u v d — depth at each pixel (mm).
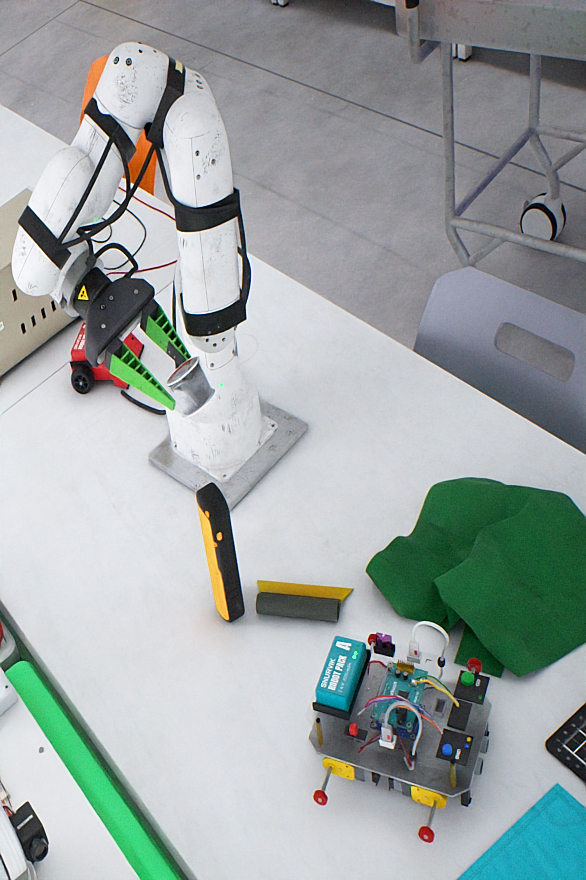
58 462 1840
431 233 3199
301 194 3569
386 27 4076
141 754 1406
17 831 1247
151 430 1807
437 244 3156
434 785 1185
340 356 1758
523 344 2779
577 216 3018
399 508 1514
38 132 2673
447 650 1343
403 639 1376
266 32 4399
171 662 1484
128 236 2219
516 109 3444
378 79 3858
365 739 1250
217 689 1428
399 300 3058
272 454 1654
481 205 3199
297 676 1397
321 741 1262
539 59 2752
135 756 1407
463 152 3398
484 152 3359
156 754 1398
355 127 3711
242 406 1625
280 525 1572
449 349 1736
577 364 1562
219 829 1298
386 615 1408
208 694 1428
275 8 4509
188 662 1473
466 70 3692
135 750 1413
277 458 1653
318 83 3990
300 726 1349
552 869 1132
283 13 4453
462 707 1189
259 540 1568
